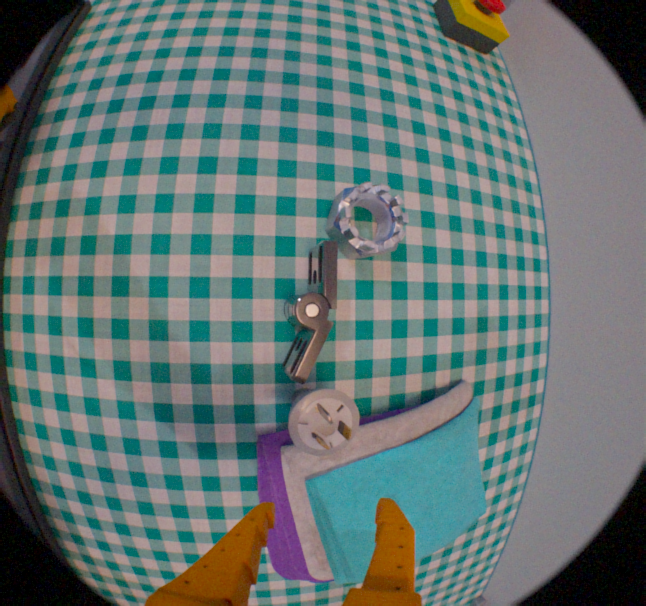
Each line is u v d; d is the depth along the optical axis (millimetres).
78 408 187
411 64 267
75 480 179
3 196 159
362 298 242
